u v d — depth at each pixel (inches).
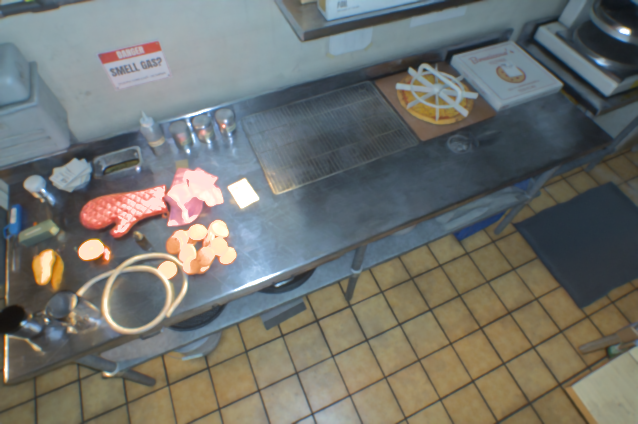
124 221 48.48
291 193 53.11
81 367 70.87
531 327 78.01
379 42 62.82
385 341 75.59
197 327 58.99
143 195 50.83
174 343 58.00
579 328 78.18
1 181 53.23
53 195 51.63
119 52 46.01
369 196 53.26
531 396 70.65
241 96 59.71
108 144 54.18
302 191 53.36
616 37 63.64
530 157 58.44
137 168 52.48
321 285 64.15
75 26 41.73
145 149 56.79
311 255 47.88
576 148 59.87
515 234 90.48
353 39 59.98
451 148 58.78
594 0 70.81
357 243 49.22
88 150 53.51
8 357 39.86
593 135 61.67
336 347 74.64
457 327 77.57
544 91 65.28
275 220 50.57
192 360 72.32
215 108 57.39
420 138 59.24
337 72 62.88
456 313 79.22
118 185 52.92
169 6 44.32
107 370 53.52
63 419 66.01
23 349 40.37
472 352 74.87
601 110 66.47
